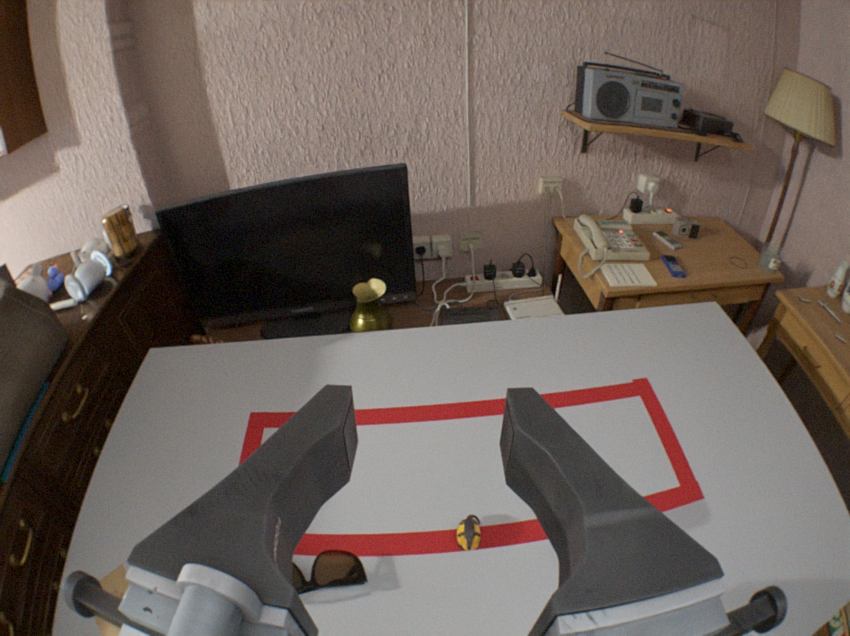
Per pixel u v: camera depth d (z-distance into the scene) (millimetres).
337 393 127
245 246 1078
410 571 486
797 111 825
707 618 52
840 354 766
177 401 734
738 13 829
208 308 1189
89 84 771
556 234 1422
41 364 556
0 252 1140
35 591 369
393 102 1086
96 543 468
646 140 1190
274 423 693
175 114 1004
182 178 1146
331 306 1257
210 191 1193
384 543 520
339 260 1156
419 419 692
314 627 74
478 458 625
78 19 620
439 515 552
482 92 1083
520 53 1005
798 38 826
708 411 640
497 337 841
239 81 980
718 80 1020
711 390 677
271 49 935
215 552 70
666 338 803
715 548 439
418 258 1394
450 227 1375
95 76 762
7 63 571
